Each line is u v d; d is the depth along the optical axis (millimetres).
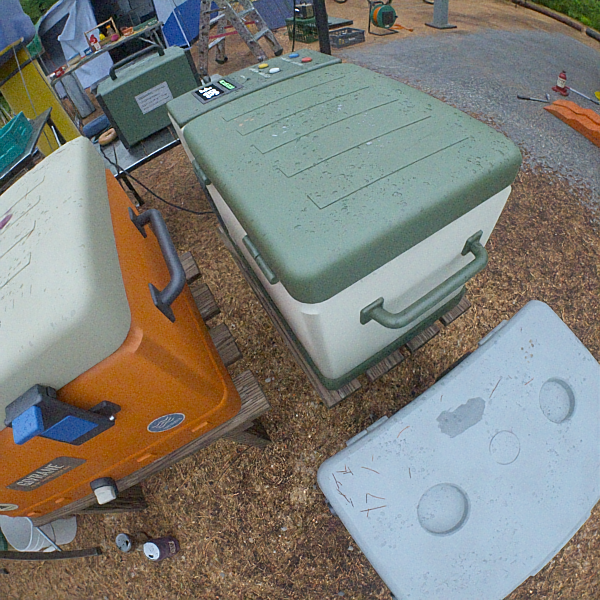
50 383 220
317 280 290
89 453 348
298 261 289
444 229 366
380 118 398
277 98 473
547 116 1540
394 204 306
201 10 1880
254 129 424
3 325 198
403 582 312
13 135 650
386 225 298
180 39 3455
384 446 421
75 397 253
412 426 428
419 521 357
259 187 351
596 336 830
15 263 238
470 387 441
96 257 241
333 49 2451
